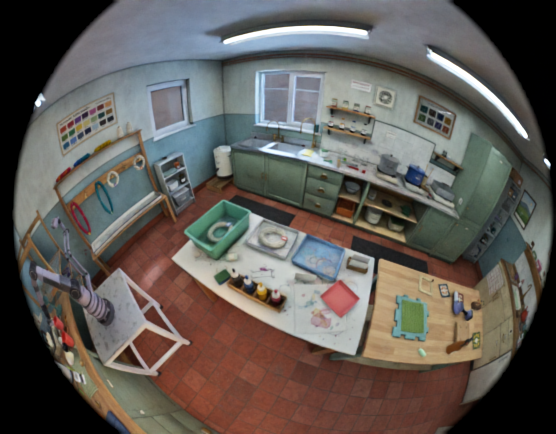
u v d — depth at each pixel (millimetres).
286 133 2678
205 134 2733
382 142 2050
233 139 3213
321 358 1159
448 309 669
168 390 679
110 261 1539
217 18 604
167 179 2314
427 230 1830
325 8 496
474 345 332
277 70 2081
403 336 625
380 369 977
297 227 2475
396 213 2043
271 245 1115
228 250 1107
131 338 534
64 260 710
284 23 810
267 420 649
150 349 962
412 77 1255
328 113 2180
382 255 2095
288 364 1120
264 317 783
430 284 858
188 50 1201
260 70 2116
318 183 2285
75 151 721
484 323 663
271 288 919
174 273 1732
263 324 1420
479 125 951
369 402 708
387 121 1841
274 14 652
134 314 647
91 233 1198
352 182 2434
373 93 1698
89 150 927
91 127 825
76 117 540
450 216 1521
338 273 1007
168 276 1685
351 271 1017
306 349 1236
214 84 2342
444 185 1643
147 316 1236
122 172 1525
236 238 1164
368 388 840
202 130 2627
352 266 1006
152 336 1083
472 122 1023
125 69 838
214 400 746
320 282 958
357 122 2068
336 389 893
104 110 898
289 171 2388
